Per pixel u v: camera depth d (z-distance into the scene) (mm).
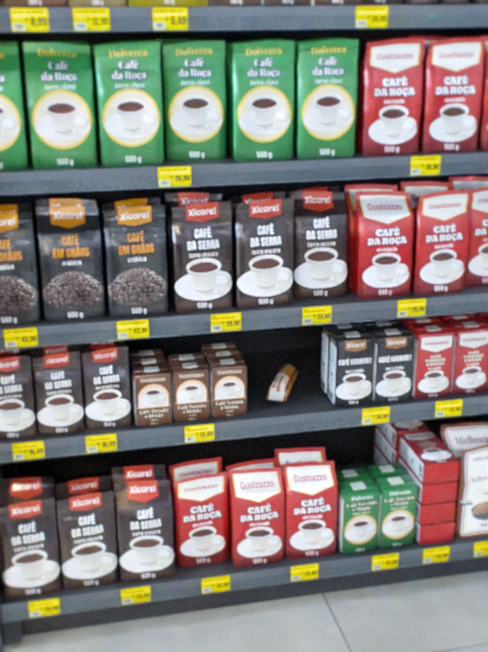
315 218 1993
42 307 1993
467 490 2215
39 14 1677
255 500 2106
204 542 2145
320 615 2189
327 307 2001
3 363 1916
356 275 2060
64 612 2062
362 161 1907
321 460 2224
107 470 2476
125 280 1904
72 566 2053
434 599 2246
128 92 1785
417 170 1938
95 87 1842
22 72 2088
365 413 2113
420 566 2298
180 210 1893
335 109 1880
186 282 1938
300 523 2152
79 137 1791
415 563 2231
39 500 2076
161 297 1933
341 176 1909
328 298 2046
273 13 1768
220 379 2031
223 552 2164
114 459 2469
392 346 2088
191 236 1913
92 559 2062
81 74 1764
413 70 1898
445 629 2141
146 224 1888
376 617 2181
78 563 2055
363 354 2083
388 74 1886
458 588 2287
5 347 1878
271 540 2142
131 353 2092
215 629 2142
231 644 2093
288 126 1866
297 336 2462
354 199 2069
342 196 2025
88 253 1875
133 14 1714
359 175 1916
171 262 1972
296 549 2170
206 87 1841
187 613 2197
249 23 1764
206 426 2036
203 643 2096
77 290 1894
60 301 1893
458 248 2051
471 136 1961
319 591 2257
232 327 1969
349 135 1902
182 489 2091
